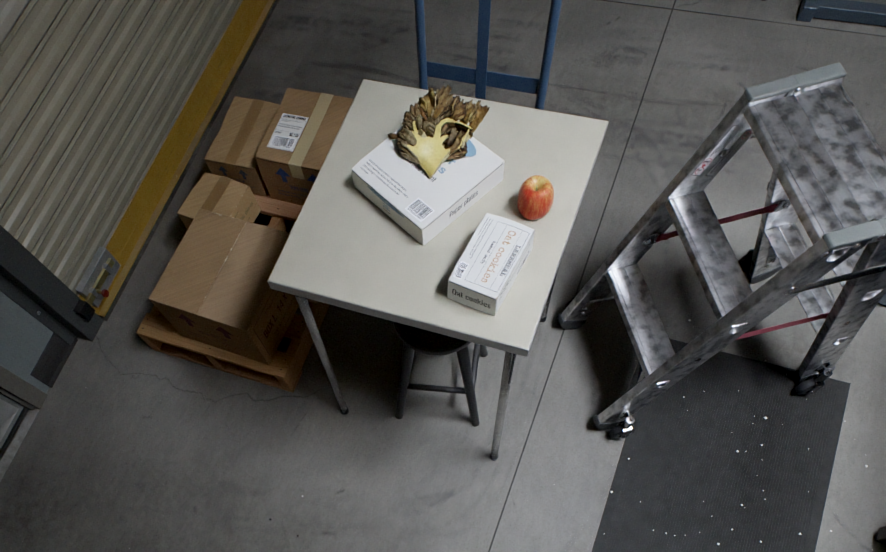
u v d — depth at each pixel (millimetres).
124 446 2004
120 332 2137
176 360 2072
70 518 1955
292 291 1220
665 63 2149
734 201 1957
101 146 1942
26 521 1974
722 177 1988
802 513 1654
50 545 1938
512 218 1181
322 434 1919
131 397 2055
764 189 1954
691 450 1745
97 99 1871
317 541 1821
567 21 2265
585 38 2230
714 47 2140
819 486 1670
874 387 1728
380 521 1812
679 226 1369
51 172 1791
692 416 1773
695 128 2055
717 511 1686
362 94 1323
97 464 1999
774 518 1661
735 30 2149
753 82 2077
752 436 1733
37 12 1604
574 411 1828
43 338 2018
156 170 2193
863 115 1982
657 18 2212
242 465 1926
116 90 1921
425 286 1164
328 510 1845
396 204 1167
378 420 1907
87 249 2024
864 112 1985
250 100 2030
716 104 2071
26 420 2080
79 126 1836
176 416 2010
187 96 2238
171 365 2069
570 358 1879
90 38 1778
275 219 2056
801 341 1795
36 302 1931
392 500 1826
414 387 1715
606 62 2186
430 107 1159
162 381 2056
